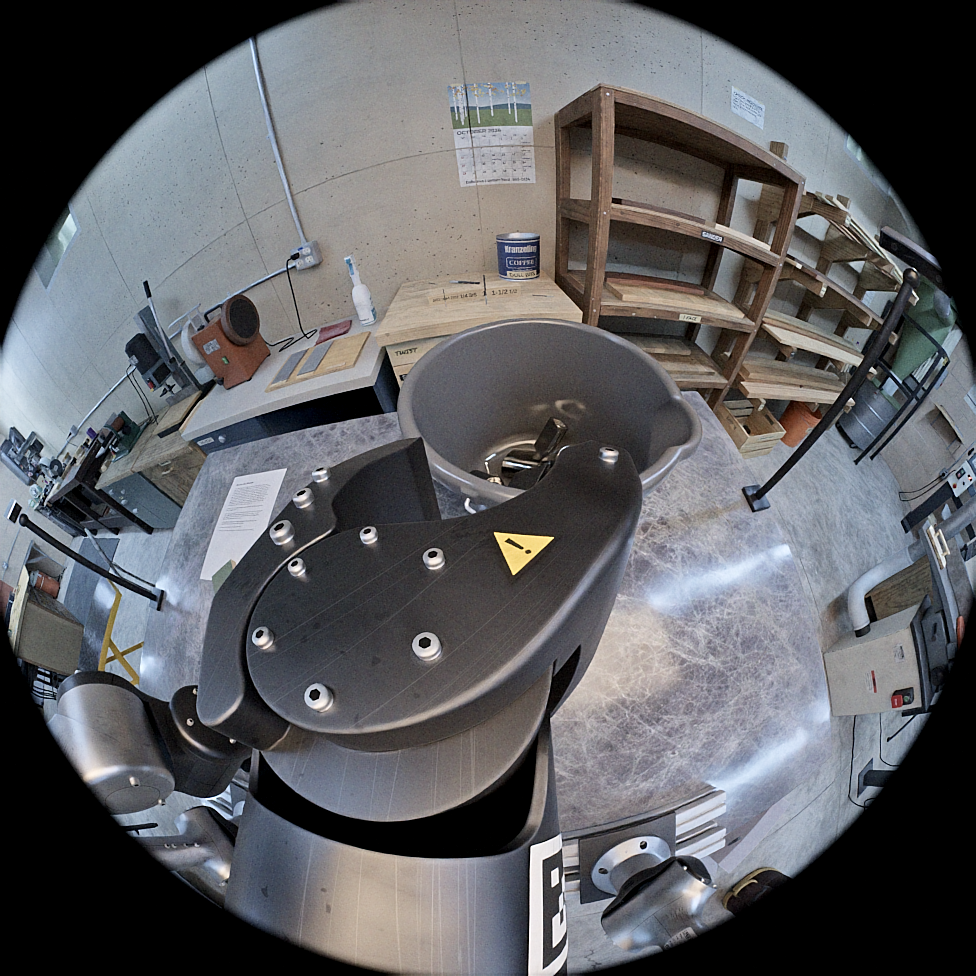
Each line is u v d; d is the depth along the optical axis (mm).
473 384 451
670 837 128
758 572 364
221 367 784
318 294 966
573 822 198
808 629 273
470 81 334
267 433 879
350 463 93
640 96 210
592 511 54
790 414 1382
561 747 273
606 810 201
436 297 758
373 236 815
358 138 469
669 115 234
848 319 775
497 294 766
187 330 630
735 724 231
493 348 429
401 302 839
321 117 353
